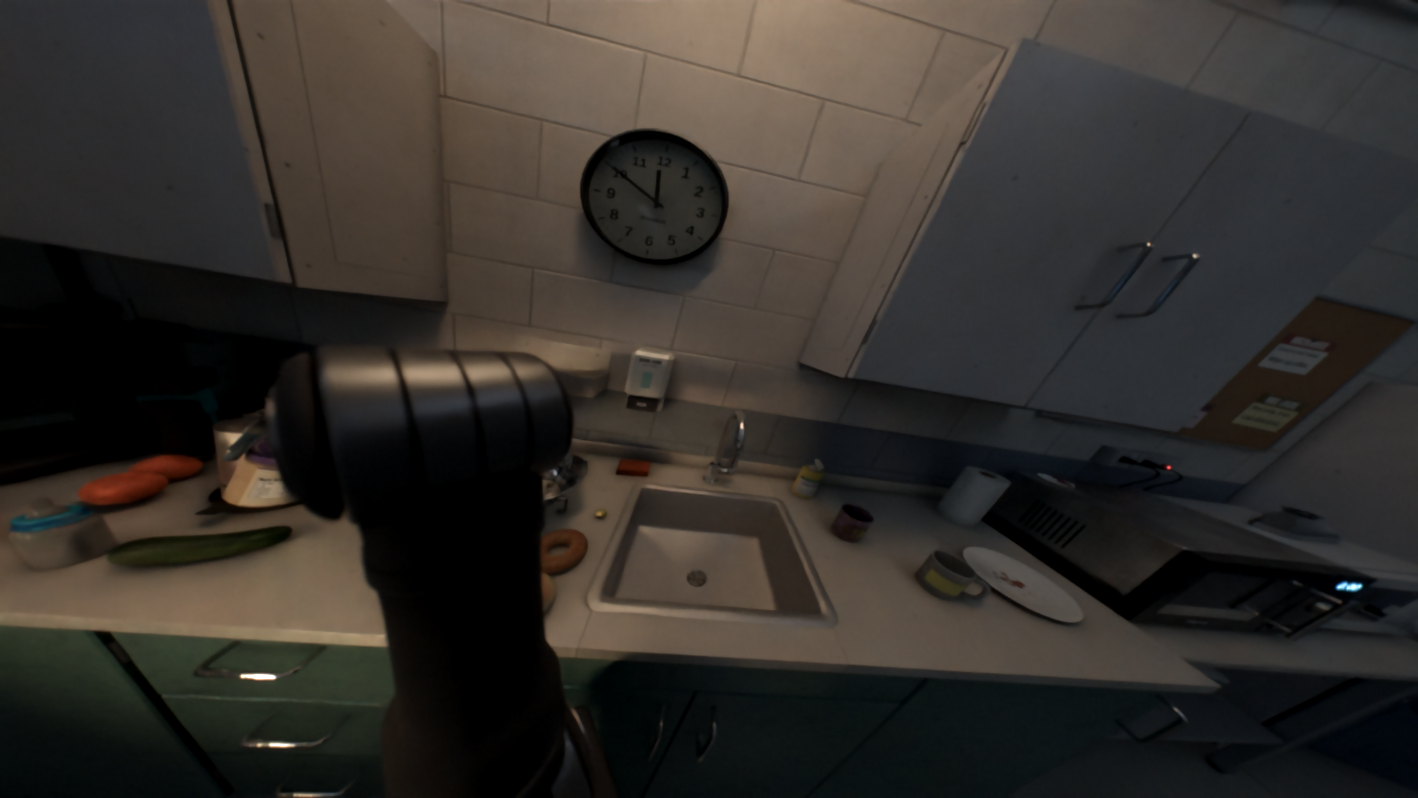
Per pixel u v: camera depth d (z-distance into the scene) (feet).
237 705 1.500
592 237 2.368
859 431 3.176
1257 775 3.208
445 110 2.035
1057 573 2.475
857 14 1.924
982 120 1.350
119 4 1.117
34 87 1.196
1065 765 3.003
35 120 1.235
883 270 1.780
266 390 2.762
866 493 3.309
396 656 0.457
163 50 1.169
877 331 1.718
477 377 0.421
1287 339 2.885
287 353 2.636
